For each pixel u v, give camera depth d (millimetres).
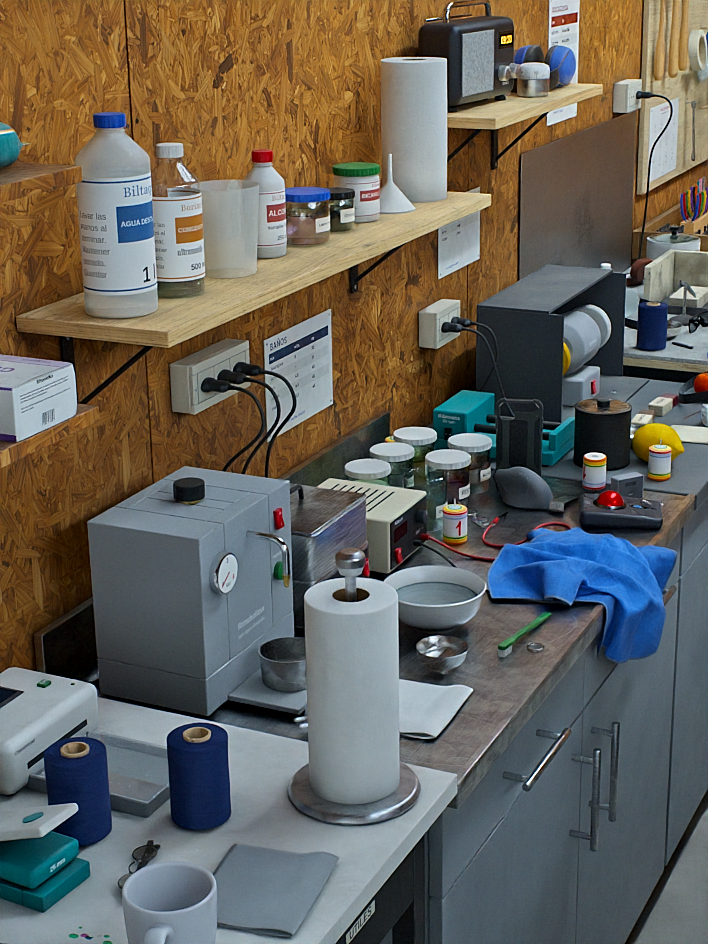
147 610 2078
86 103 2105
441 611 2283
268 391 2651
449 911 2017
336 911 1604
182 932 1438
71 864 1658
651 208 4600
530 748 2237
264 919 1579
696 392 3407
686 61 4552
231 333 2523
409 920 1879
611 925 2788
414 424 3232
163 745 1930
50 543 2155
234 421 2567
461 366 3424
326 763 1765
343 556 1719
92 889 1647
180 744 1725
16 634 2112
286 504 2214
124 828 1756
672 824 3131
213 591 2056
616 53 4124
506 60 3079
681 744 3114
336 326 2856
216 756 1724
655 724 2897
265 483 2204
